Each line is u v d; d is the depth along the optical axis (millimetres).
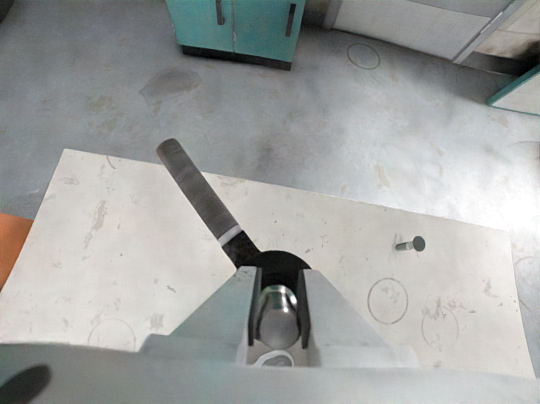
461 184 1260
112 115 1180
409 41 1438
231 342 64
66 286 308
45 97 1174
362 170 1220
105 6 1366
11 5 1261
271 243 350
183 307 317
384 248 363
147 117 1193
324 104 1302
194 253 337
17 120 1128
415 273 357
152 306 314
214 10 1006
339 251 356
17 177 1055
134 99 1214
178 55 1310
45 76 1206
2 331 289
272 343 80
